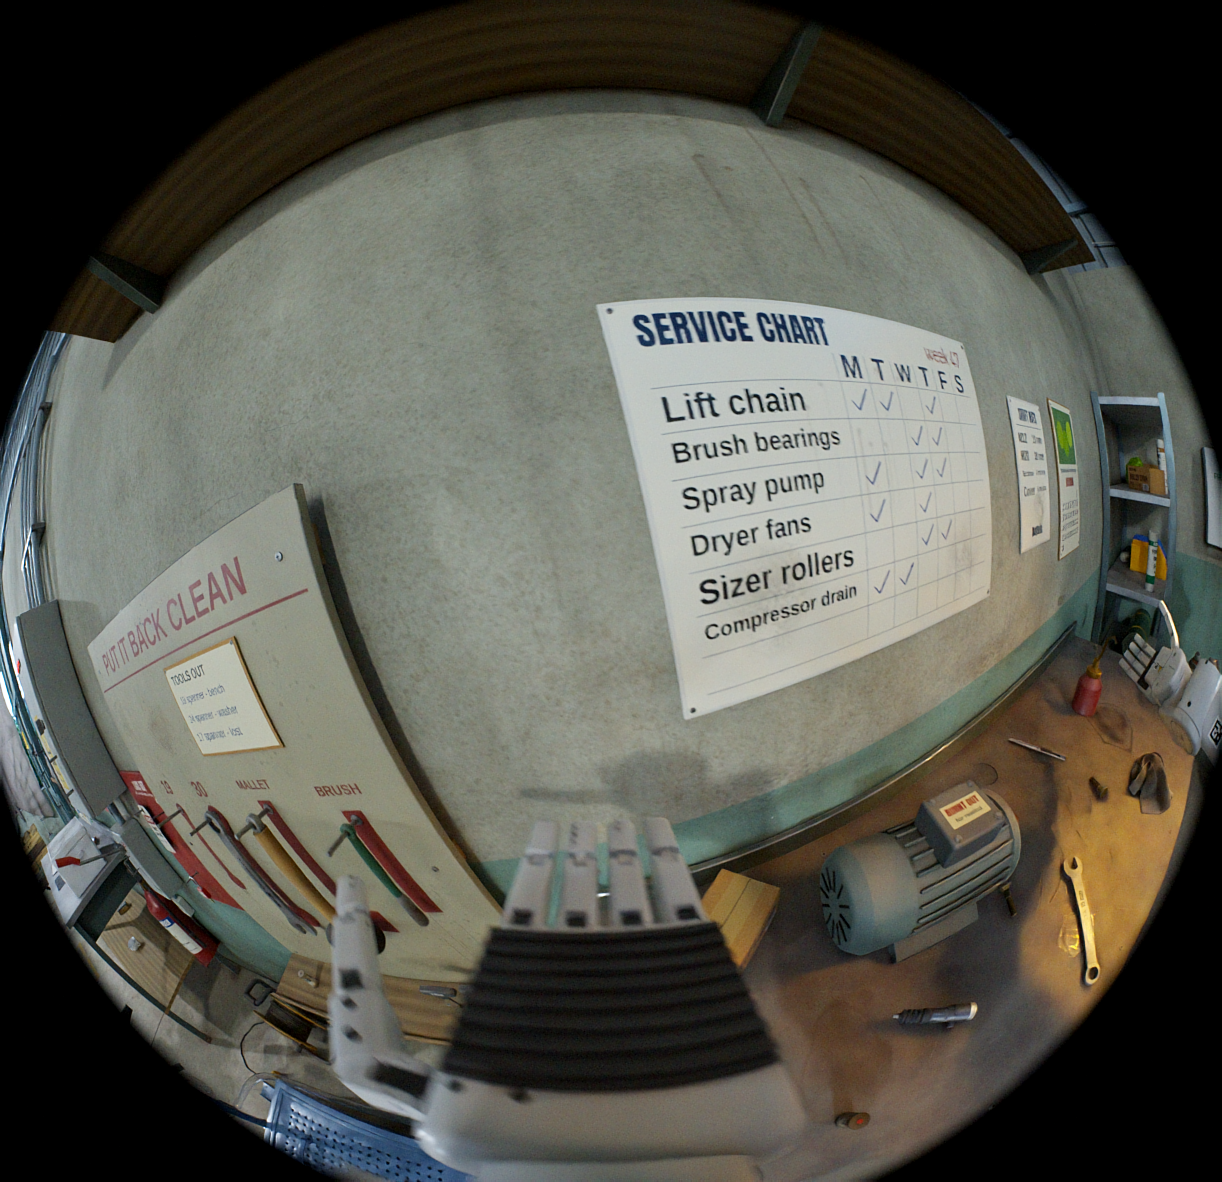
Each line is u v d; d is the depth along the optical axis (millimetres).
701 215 244
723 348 286
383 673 337
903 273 268
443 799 384
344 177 158
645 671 367
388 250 220
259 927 469
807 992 239
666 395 294
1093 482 425
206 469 246
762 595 352
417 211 208
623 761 393
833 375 300
